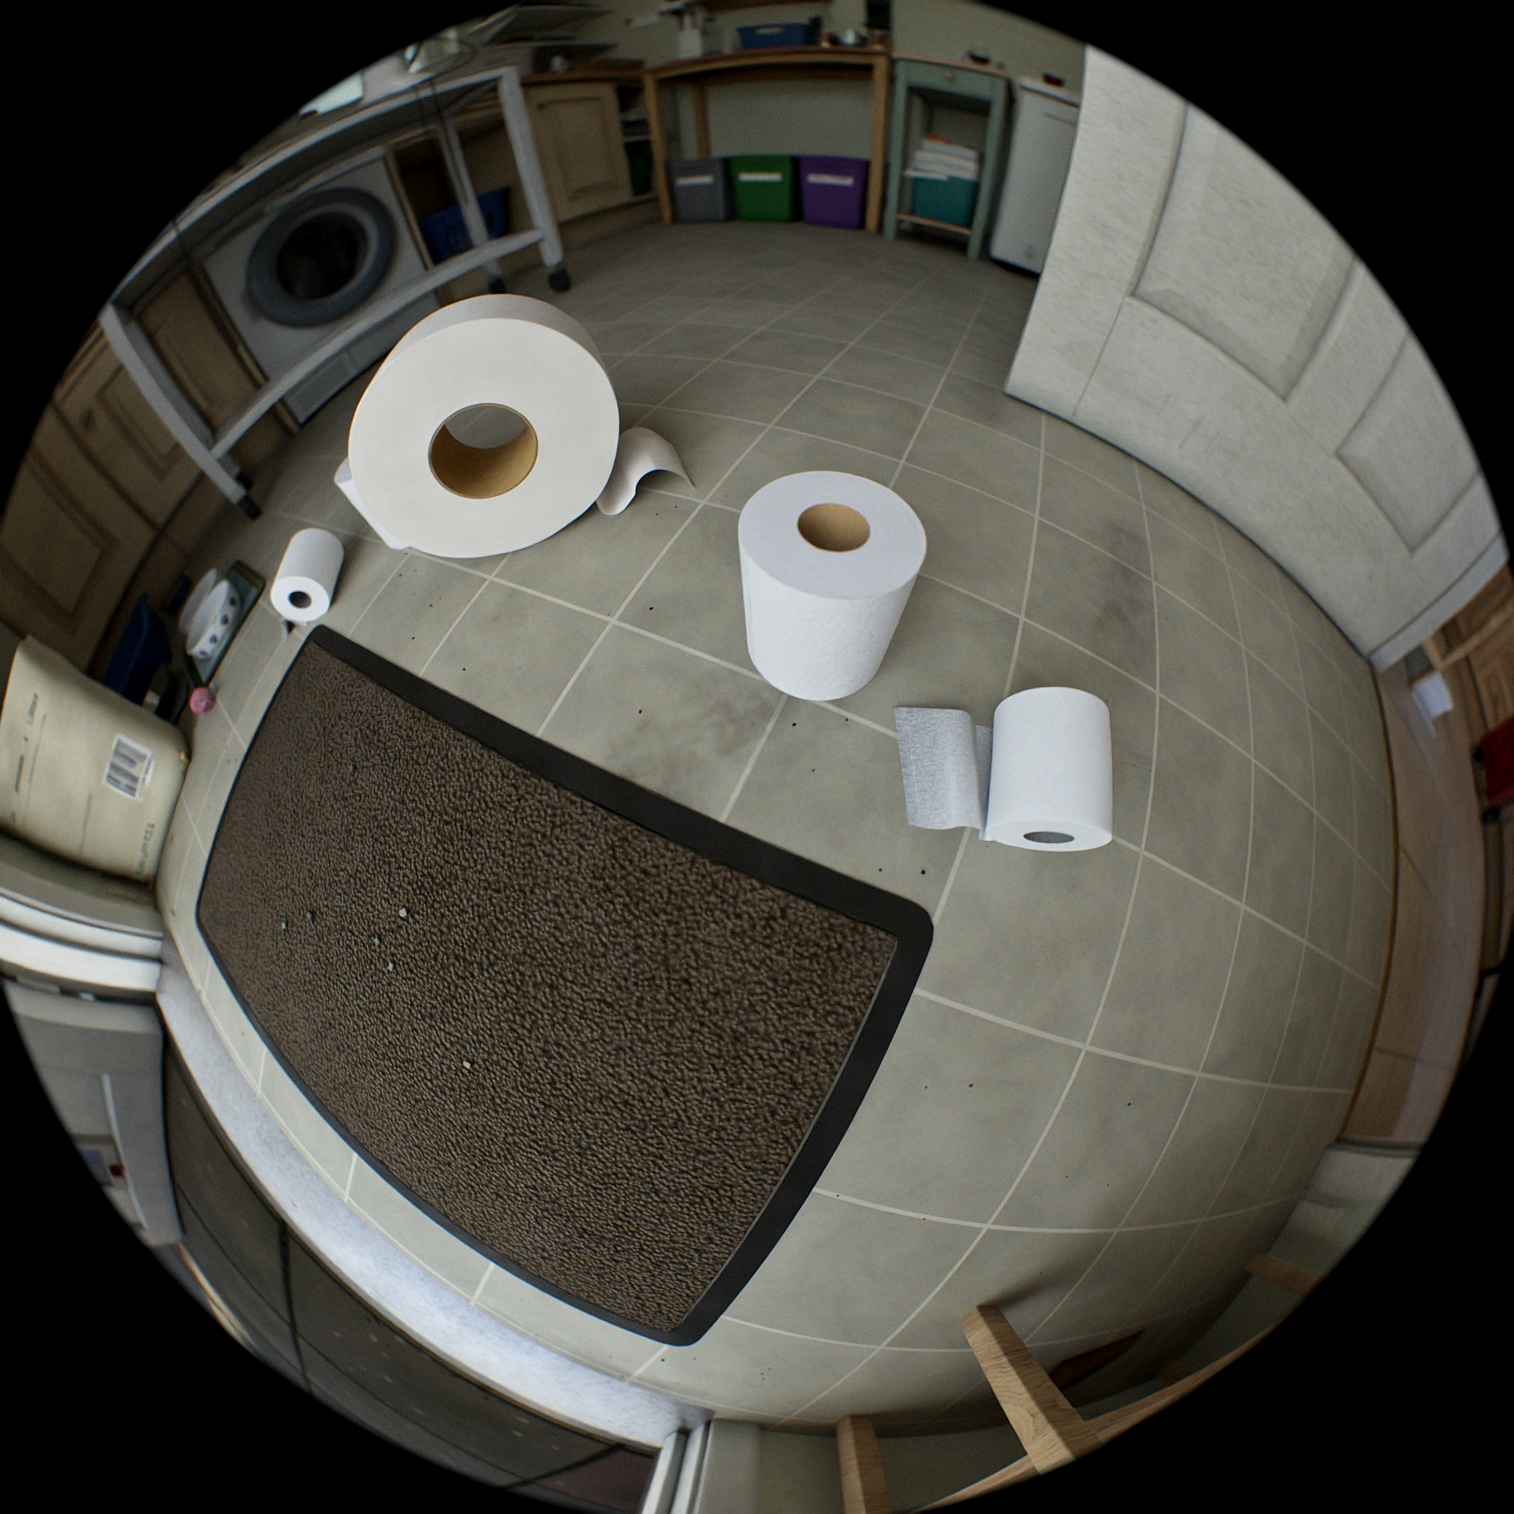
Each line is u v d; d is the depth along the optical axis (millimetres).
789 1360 139
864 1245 187
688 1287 172
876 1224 194
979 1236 179
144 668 347
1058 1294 136
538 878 279
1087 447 437
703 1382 125
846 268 723
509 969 258
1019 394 458
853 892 273
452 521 323
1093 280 252
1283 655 324
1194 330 222
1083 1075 218
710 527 382
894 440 425
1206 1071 197
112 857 194
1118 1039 224
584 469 337
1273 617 343
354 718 329
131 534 316
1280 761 281
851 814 292
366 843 289
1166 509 400
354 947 261
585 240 1069
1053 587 351
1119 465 427
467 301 202
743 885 274
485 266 711
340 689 342
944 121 490
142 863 252
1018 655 328
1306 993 194
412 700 332
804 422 439
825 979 253
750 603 262
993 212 822
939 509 384
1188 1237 123
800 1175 210
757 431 434
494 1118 221
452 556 355
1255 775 279
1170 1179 163
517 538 373
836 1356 138
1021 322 620
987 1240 177
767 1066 235
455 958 260
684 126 765
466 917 270
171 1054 191
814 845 286
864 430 432
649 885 276
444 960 260
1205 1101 186
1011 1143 207
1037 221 606
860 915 266
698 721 318
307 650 365
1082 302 288
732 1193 204
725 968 257
